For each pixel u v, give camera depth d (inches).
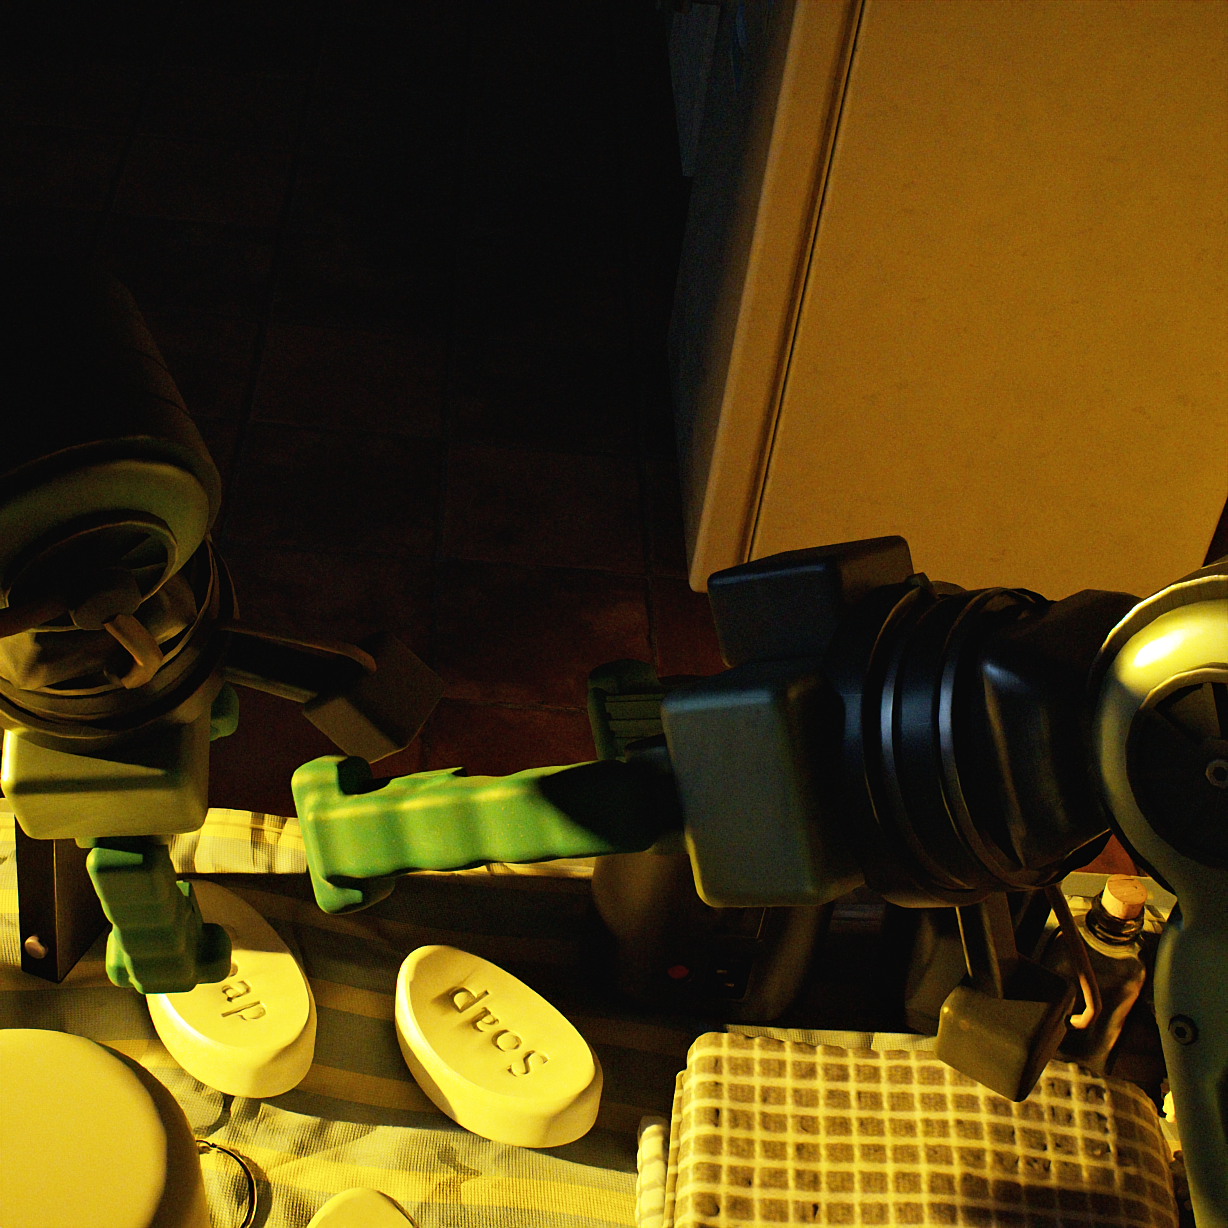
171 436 17.68
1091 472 91.92
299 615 93.26
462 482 102.81
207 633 20.74
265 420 104.88
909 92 80.76
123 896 22.61
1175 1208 28.04
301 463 102.35
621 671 22.63
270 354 109.65
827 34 79.22
